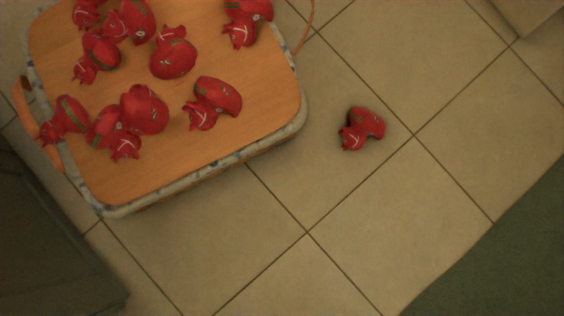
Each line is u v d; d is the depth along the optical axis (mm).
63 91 962
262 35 972
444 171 1171
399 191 1166
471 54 1203
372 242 1153
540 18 1087
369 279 1144
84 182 951
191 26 975
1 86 1200
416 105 1189
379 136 1143
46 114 962
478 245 1147
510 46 1205
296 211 1162
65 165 951
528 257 1142
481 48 1205
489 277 1138
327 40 1208
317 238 1155
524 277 1138
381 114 1187
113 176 943
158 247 1154
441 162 1173
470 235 1154
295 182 1170
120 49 971
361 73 1198
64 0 984
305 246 1153
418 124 1184
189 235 1157
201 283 1145
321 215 1161
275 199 1166
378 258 1149
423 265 1147
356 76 1198
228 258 1151
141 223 1161
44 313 668
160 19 977
